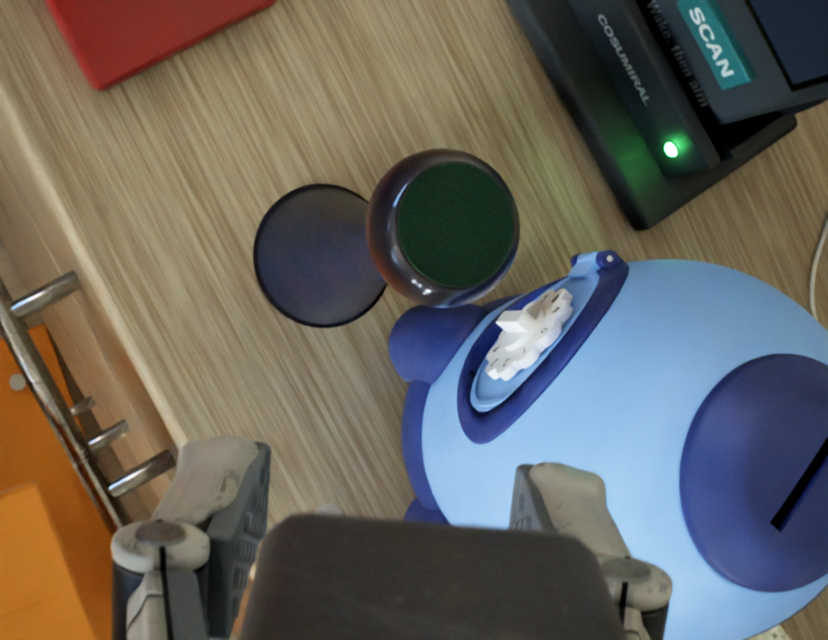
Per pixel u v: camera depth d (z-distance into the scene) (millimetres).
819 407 329
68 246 526
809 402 328
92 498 565
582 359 354
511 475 365
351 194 483
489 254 354
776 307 357
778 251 566
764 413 324
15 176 614
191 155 475
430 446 446
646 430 334
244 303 482
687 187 531
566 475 177
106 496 565
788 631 568
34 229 675
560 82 515
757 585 332
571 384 353
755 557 325
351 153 497
